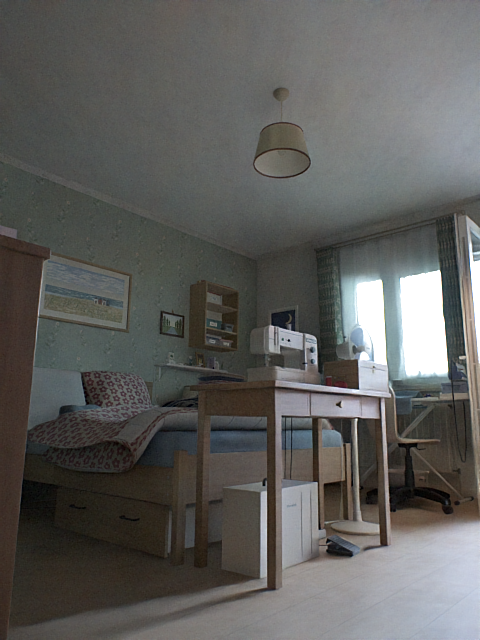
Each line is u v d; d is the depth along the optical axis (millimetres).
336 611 1560
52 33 2633
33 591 1714
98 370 4250
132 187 4348
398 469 4366
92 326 4243
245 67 2869
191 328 5083
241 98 3143
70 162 3940
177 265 5104
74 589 1739
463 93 3073
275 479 1832
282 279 5806
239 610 1560
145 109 3263
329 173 4069
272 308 5836
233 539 1989
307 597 1684
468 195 4430
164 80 2985
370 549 2343
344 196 4476
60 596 1667
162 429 2341
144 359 4632
